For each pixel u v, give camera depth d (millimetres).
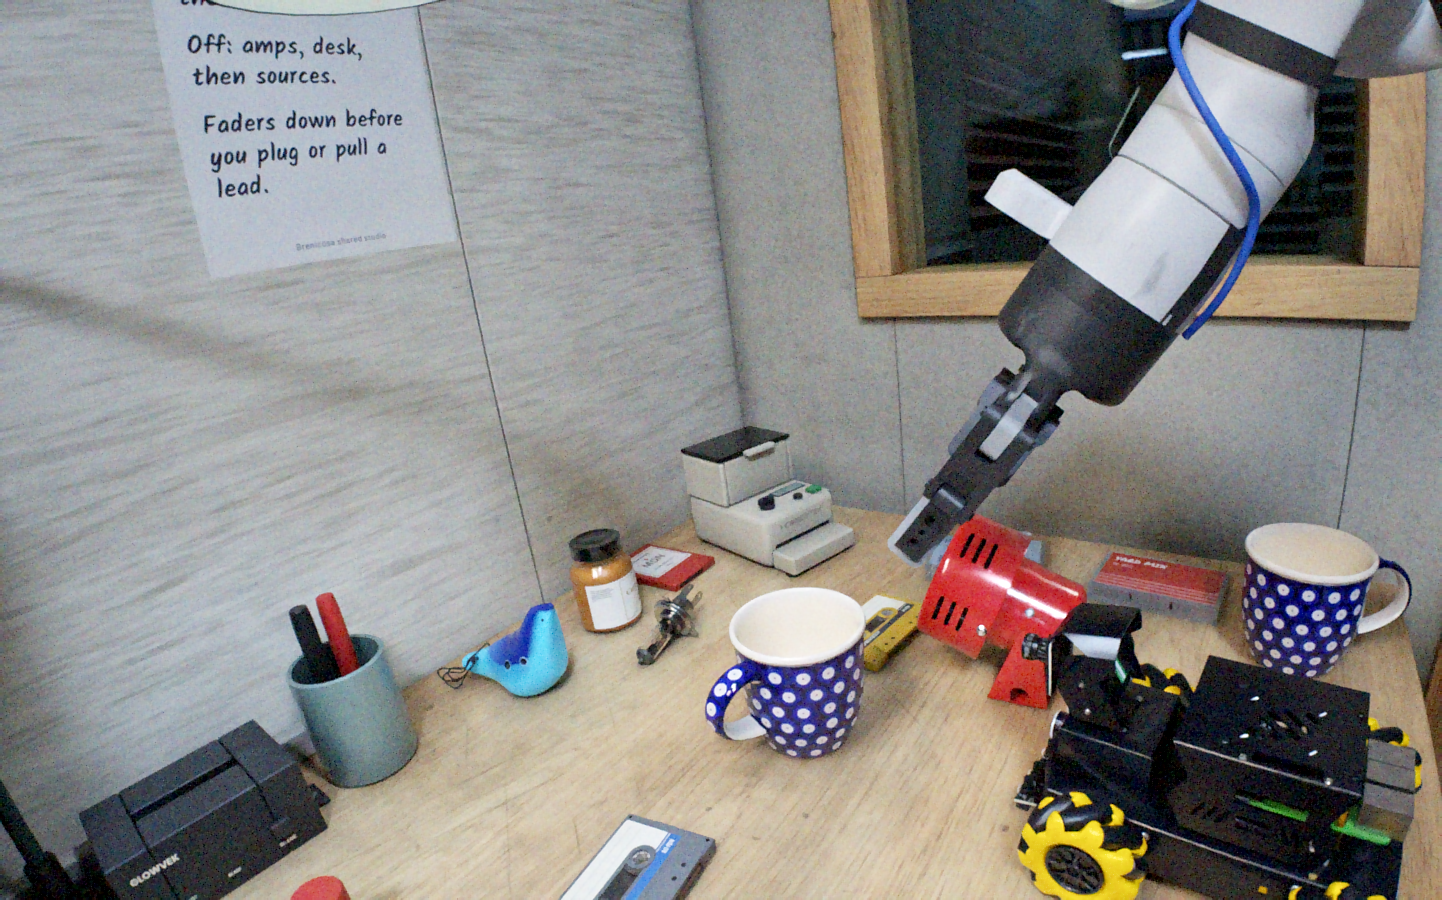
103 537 433
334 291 549
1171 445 682
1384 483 573
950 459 323
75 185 396
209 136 454
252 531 515
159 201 440
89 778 428
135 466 447
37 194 379
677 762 496
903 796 439
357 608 589
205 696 493
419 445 623
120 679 445
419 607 637
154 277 444
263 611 526
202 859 392
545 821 454
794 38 771
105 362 425
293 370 530
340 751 486
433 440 634
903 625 605
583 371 768
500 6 634
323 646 498
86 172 400
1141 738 350
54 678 410
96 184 406
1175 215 276
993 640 505
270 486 524
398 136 568
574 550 655
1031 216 343
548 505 747
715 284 931
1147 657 531
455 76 608
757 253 897
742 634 497
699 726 531
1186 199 272
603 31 736
